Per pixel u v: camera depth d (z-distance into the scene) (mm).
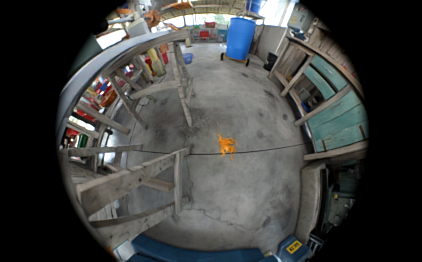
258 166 546
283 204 394
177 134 633
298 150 584
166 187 217
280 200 416
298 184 447
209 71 1017
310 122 460
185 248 244
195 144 606
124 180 76
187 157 568
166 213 171
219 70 1037
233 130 654
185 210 415
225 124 673
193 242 286
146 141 601
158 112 718
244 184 498
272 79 1079
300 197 383
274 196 439
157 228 307
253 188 483
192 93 738
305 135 656
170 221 360
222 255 194
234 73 1018
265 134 647
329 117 232
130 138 604
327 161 320
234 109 735
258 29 1016
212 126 664
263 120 702
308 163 518
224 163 558
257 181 502
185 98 444
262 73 1128
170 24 199
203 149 593
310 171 367
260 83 960
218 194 474
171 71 1067
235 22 487
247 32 594
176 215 390
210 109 728
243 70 1090
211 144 608
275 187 470
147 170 146
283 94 817
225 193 476
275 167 535
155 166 181
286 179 485
